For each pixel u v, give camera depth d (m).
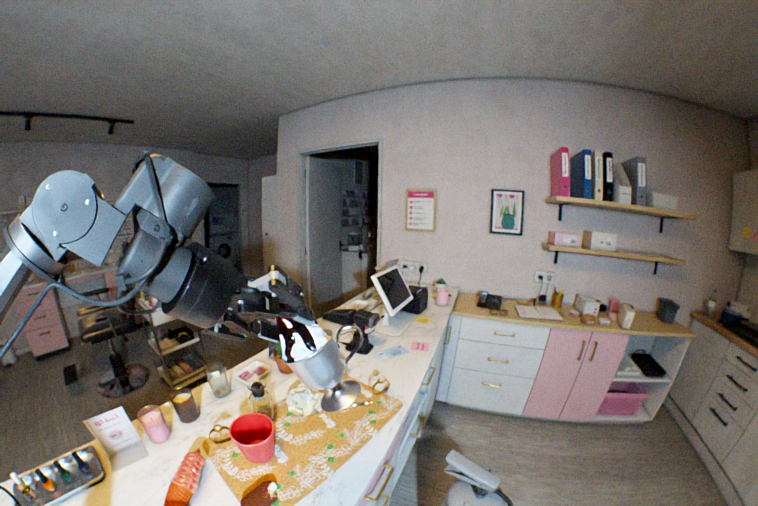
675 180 0.922
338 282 3.442
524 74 1.315
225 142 3.196
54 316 1.444
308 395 0.657
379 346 1.041
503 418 1.468
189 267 0.195
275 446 0.495
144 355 1.971
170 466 0.357
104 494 0.210
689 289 0.937
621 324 1.034
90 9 0.389
